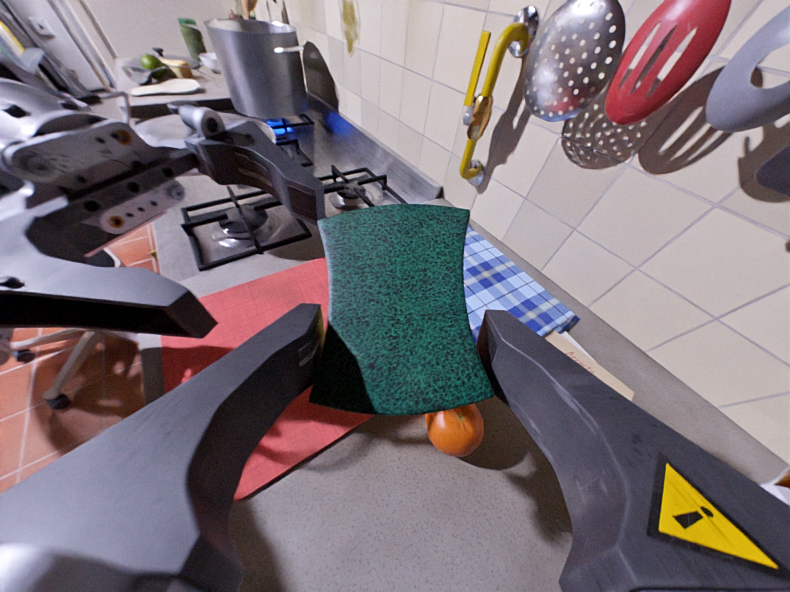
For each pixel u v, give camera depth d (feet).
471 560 0.726
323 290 1.272
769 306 0.848
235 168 0.501
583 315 1.347
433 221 0.345
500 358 0.288
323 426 0.895
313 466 0.831
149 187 0.432
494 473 0.865
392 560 0.712
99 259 3.136
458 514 0.788
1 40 6.069
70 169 0.356
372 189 2.199
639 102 0.761
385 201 2.100
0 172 0.352
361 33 1.946
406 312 0.314
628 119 0.809
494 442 0.925
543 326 1.228
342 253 0.342
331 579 0.678
